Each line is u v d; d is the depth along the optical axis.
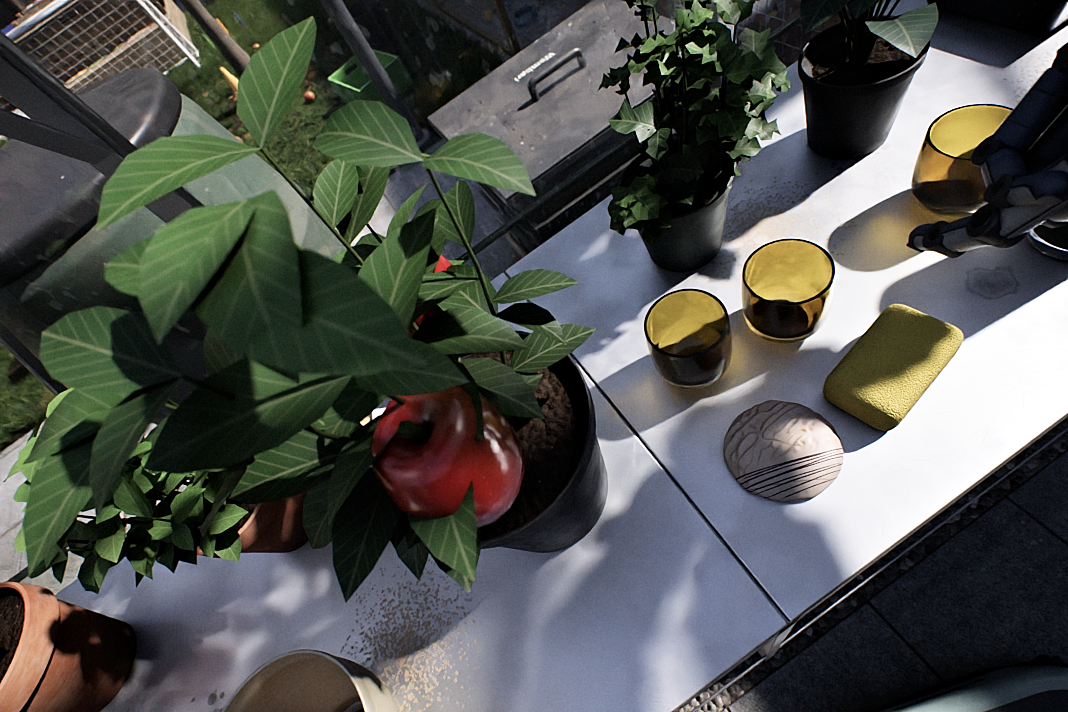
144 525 0.462
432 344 0.260
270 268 0.155
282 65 0.267
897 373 0.437
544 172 0.940
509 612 0.485
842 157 0.614
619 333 0.601
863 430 0.460
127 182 0.214
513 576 0.501
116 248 0.630
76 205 0.591
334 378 0.219
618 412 0.564
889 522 0.419
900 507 0.422
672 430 0.520
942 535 1.081
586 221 0.714
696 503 0.477
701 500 0.477
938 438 0.437
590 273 0.663
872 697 0.991
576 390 0.411
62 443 0.234
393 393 0.203
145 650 0.604
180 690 0.562
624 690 0.423
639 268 0.640
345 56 3.502
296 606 0.566
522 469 0.285
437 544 0.243
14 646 0.512
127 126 0.640
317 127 3.073
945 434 0.437
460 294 0.345
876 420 0.438
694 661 0.417
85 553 0.463
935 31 0.671
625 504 0.499
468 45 2.852
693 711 0.848
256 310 0.154
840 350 0.503
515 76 1.140
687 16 0.403
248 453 0.197
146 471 0.420
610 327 0.610
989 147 0.294
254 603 0.586
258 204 0.169
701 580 0.444
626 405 0.552
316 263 0.152
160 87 0.690
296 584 0.580
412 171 2.498
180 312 0.149
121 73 0.784
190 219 0.169
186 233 0.165
